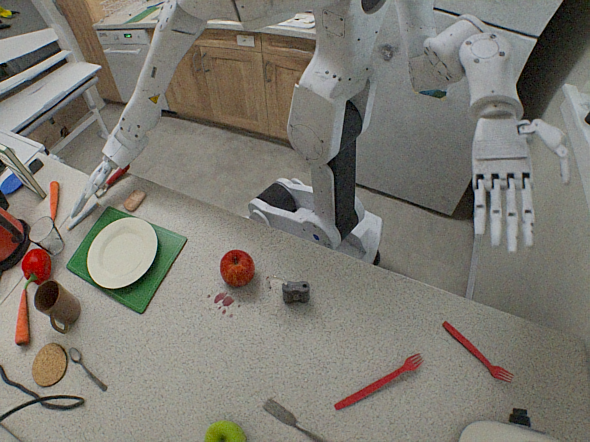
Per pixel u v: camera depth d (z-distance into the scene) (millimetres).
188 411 542
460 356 587
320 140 825
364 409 542
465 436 462
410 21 658
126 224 775
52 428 501
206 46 1806
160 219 807
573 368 542
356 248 1453
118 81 2378
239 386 574
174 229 788
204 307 670
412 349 605
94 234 777
